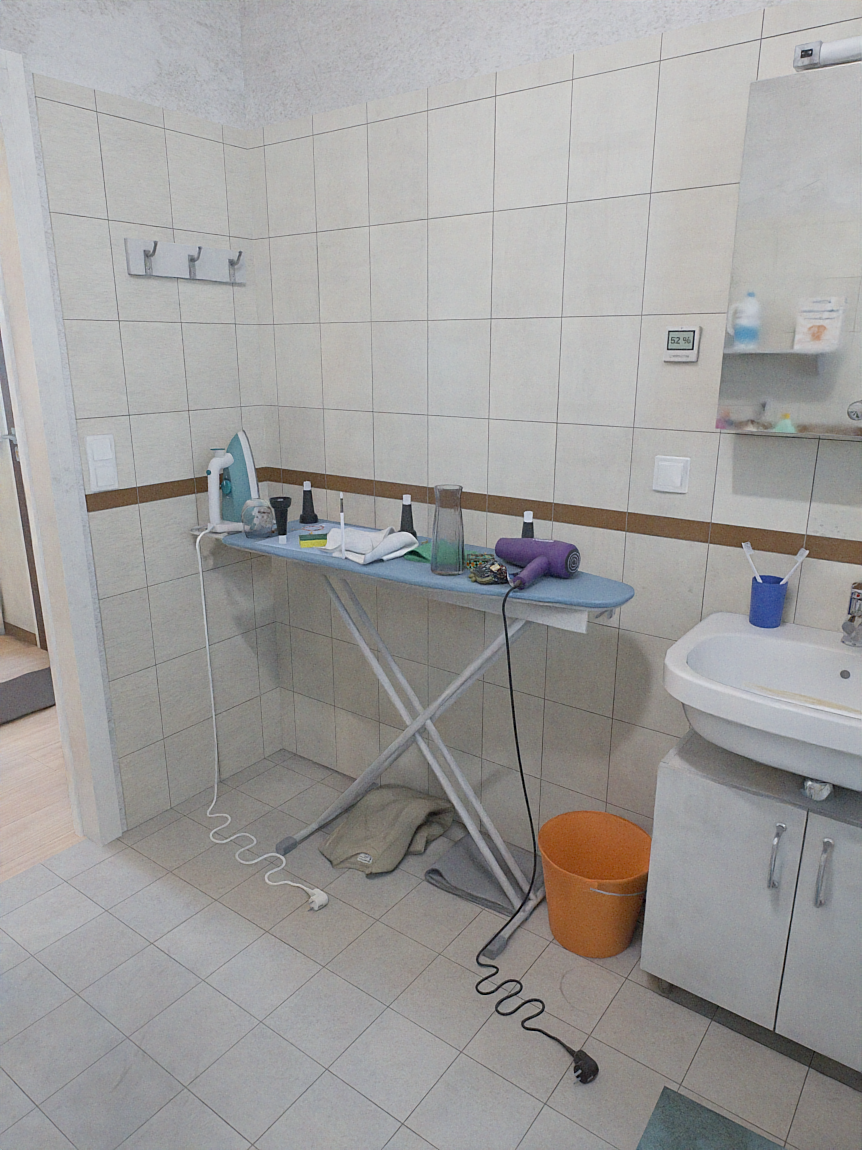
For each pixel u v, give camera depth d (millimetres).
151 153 2115
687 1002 1791
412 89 1993
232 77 2283
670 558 1862
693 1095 1569
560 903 1903
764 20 1505
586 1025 1731
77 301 2021
